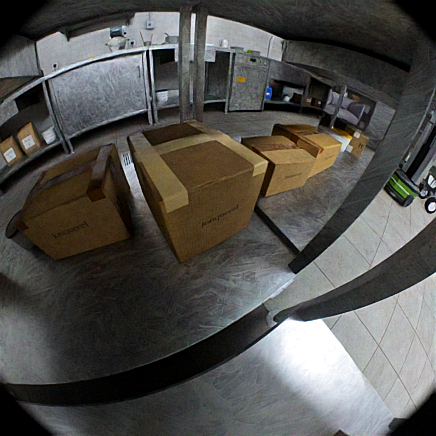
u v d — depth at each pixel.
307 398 0.161
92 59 0.650
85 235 0.320
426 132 0.564
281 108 2.676
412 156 0.831
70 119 0.931
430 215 1.009
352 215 0.196
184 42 0.346
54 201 0.233
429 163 0.626
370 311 0.435
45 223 0.231
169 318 0.289
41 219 0.219
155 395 0.168
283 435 0.097
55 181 0.273
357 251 0.645
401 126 0.087
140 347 0.236
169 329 0.273
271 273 0.373
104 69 0.817
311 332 0.272
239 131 1.451
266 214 0.498
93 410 0.093
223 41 1.132
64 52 0.584
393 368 0.208
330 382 0.178
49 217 0.230
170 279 0.348
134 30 0.878
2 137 0.597
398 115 0.083
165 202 0.212
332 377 0.186
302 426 0.107
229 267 0.380
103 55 0.682
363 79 0.337
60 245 0.294
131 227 0.420
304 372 0.209
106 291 0.303
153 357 0.227
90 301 0.277
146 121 1.627
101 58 0.694
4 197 0.704
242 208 0.360
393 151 0.109
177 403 0.163
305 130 0.673
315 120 2.473
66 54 0.622
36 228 0.221
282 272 0.376
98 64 0.744
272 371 0.220
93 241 0.347
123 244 0.393
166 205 0.217
